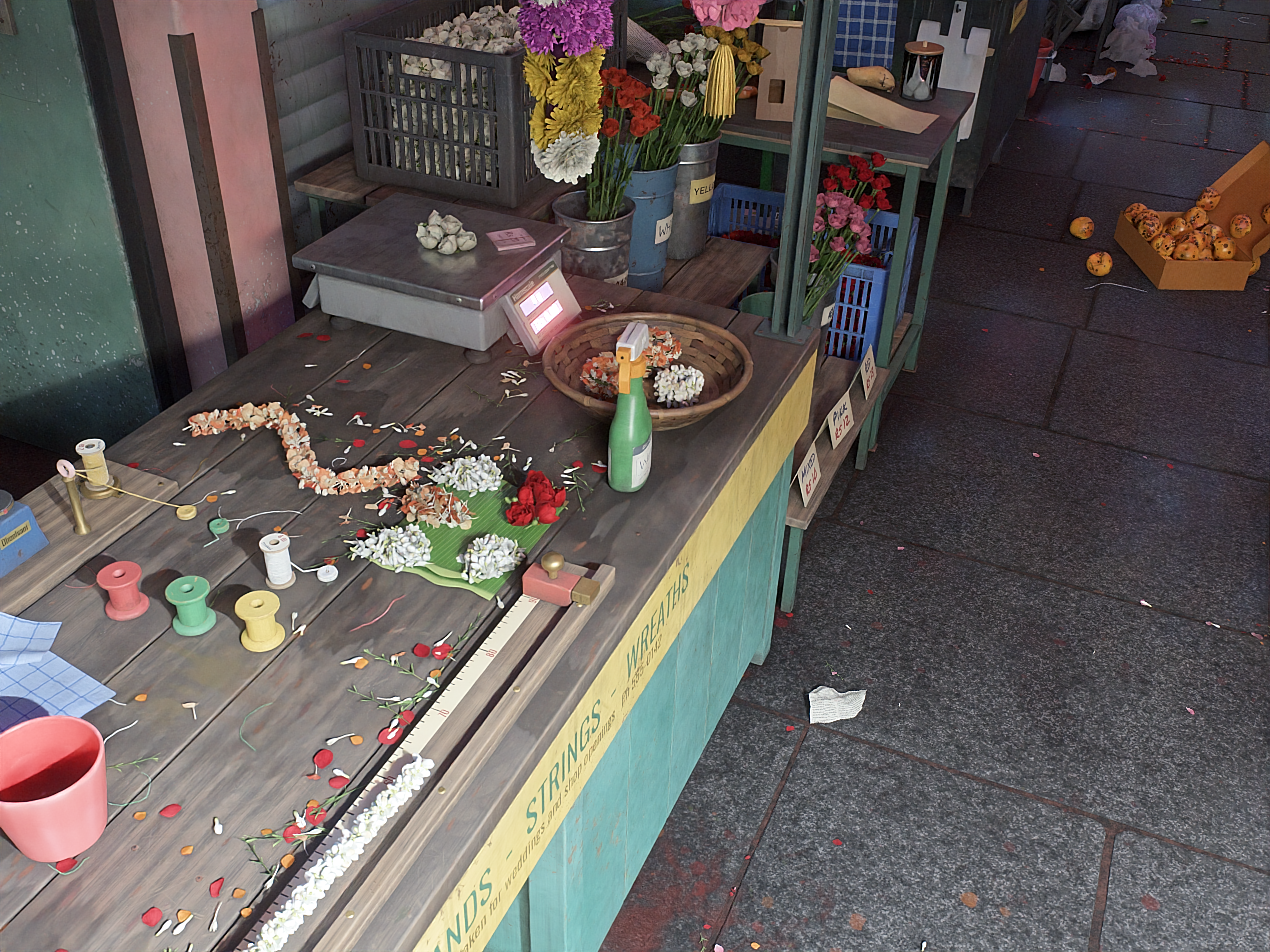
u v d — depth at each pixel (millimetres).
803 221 1882
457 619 1409
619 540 1542
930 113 2852
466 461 1627
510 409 1792
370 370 1873
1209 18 6766
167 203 2372
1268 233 3847
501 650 1350
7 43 2326
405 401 1801
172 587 1362
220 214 2354
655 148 2485
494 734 1232
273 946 1025
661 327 1937
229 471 1639
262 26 2332
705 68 2302
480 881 1205
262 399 1793
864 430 2922
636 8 6576
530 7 880
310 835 1149
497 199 2347
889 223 3164
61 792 1063
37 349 2763
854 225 2314
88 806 1098
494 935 1702
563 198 2349
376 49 2279
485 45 2444
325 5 2747
